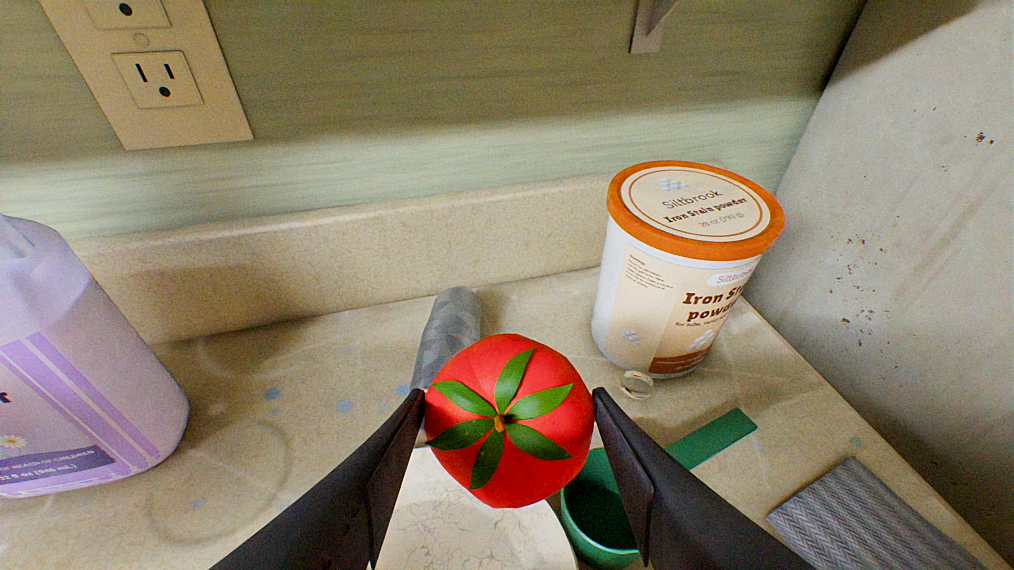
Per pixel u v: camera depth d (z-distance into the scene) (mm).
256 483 267
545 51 301
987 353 302
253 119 277
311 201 322
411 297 383
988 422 309
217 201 303
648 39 311
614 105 342
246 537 245
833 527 248
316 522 82
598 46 309
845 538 245
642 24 303
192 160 282
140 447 255
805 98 391
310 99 279
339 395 314
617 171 384
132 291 307
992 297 294
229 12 241
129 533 245
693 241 244
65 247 210
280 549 74
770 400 321
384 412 305
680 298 272
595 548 212
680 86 348
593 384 327
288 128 286
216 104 263
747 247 243
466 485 142
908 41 313
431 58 284
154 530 247
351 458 106
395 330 360
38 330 195
